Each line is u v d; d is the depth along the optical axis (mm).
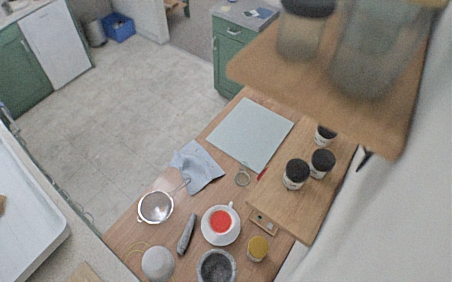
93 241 857
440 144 165
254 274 846
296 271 503
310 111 277
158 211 980
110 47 3118
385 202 222
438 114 195
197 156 1125
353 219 303
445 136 162
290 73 303
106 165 2094
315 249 441
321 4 258
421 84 299
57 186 1792
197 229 939
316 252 416
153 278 815
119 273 797
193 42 3171
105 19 3228
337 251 292
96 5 3094
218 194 1024
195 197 1016
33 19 2062
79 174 2038
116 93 2614
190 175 1067
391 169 257
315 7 254
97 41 3062
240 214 974
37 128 2330
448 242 102
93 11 2950
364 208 281
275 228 938
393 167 253
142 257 876
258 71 304
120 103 2526
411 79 301
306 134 653
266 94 303
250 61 316
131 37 3248
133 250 890
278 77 298
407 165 214
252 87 310
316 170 551
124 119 2399
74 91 2637
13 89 2195
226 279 811
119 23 3246
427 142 192
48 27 2213
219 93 2618
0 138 1054
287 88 287
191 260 873
